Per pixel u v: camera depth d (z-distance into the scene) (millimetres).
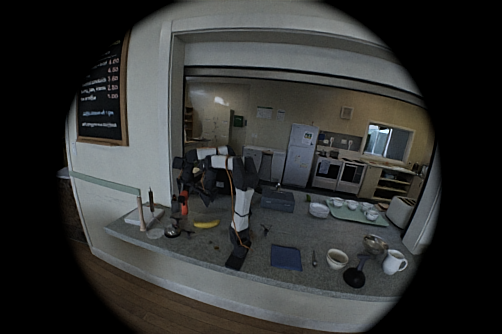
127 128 1016
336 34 639
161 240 816
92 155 1166
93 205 1343
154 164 1057
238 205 705
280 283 675
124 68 881
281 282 672
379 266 775
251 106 4646
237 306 1293
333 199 1422
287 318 1224
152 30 799
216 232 933
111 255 1517
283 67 847
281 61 840
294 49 808
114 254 1495
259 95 4514
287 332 1191
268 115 4622
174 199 1046
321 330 1204
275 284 683
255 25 694
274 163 4287
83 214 1433
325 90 4132
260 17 677
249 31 728
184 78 1020
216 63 908
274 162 4279
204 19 723
